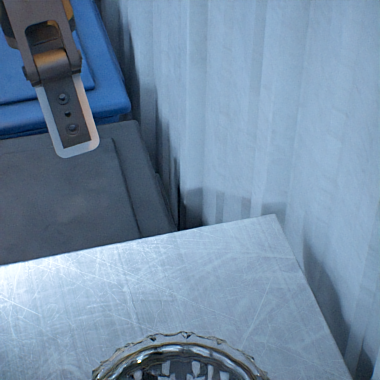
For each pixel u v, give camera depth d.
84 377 0.685
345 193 0.722
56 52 0.422
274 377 0.686
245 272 0.756
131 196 1.204
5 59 1.386
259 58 0.869
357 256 0.702
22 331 0.713
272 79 0.781
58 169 1.224
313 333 0.714
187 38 1.061
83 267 0.758
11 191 1.195
